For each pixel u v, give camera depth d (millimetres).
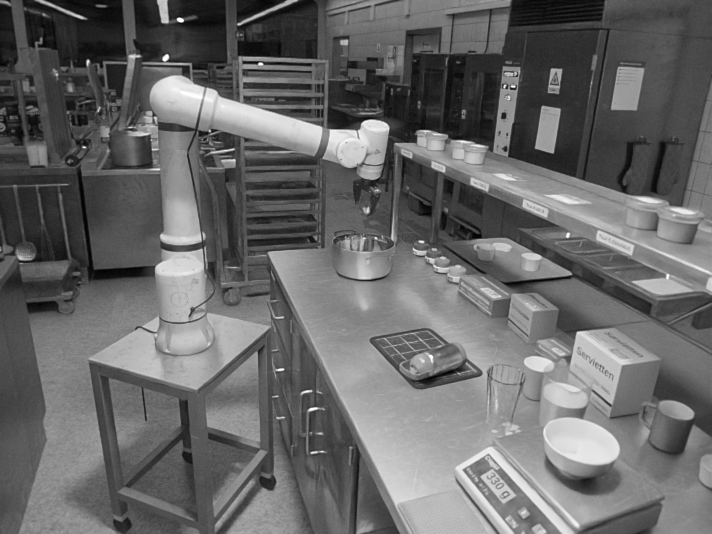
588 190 1592
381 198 7234
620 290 2182
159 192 4066
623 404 1324
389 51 8997
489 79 5004
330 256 2352
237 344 1914
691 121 3673
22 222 3912
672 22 3366
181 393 1678
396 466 1145
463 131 5139
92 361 1778
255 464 2128
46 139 3989
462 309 1895
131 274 4447
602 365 1340
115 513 2000
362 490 1389
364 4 9867
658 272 2289
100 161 4125
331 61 12255
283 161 3737
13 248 3952
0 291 1976
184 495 2234
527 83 3954
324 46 12688
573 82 3495
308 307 1863
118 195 3985
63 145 4354
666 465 1170
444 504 1035
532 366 1421
